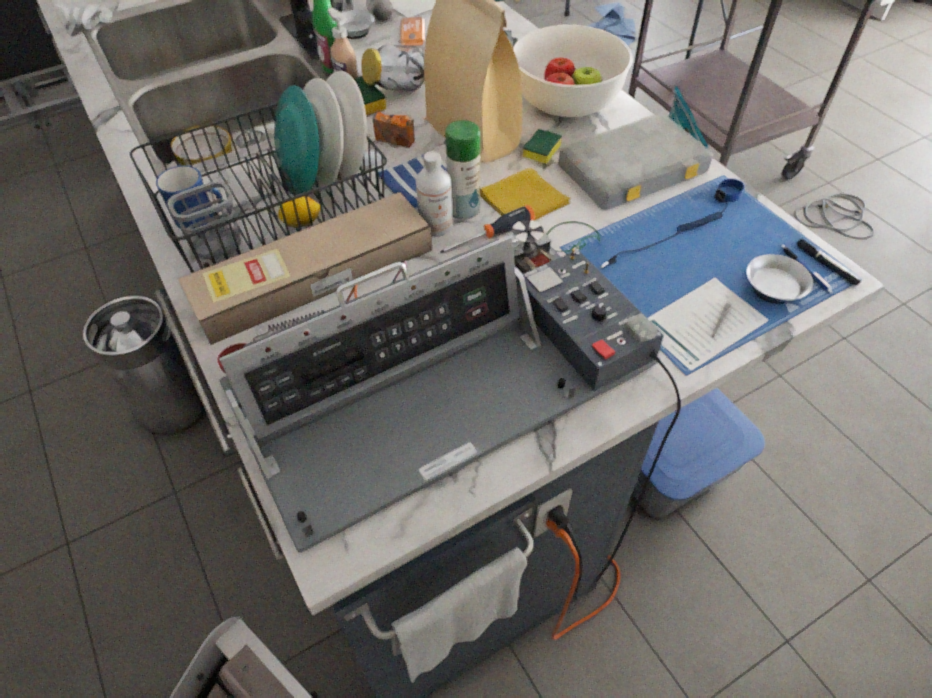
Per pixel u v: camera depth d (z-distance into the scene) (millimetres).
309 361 985
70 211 2827
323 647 1765
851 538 1928
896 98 3262
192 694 1276
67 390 2272
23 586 1871
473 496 1012
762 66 3450
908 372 2277
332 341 987
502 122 1466
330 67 1703
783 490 2020
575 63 1673
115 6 1964
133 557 1918
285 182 1385
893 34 3628
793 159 2801
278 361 959
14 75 3331
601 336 1095
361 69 1608
